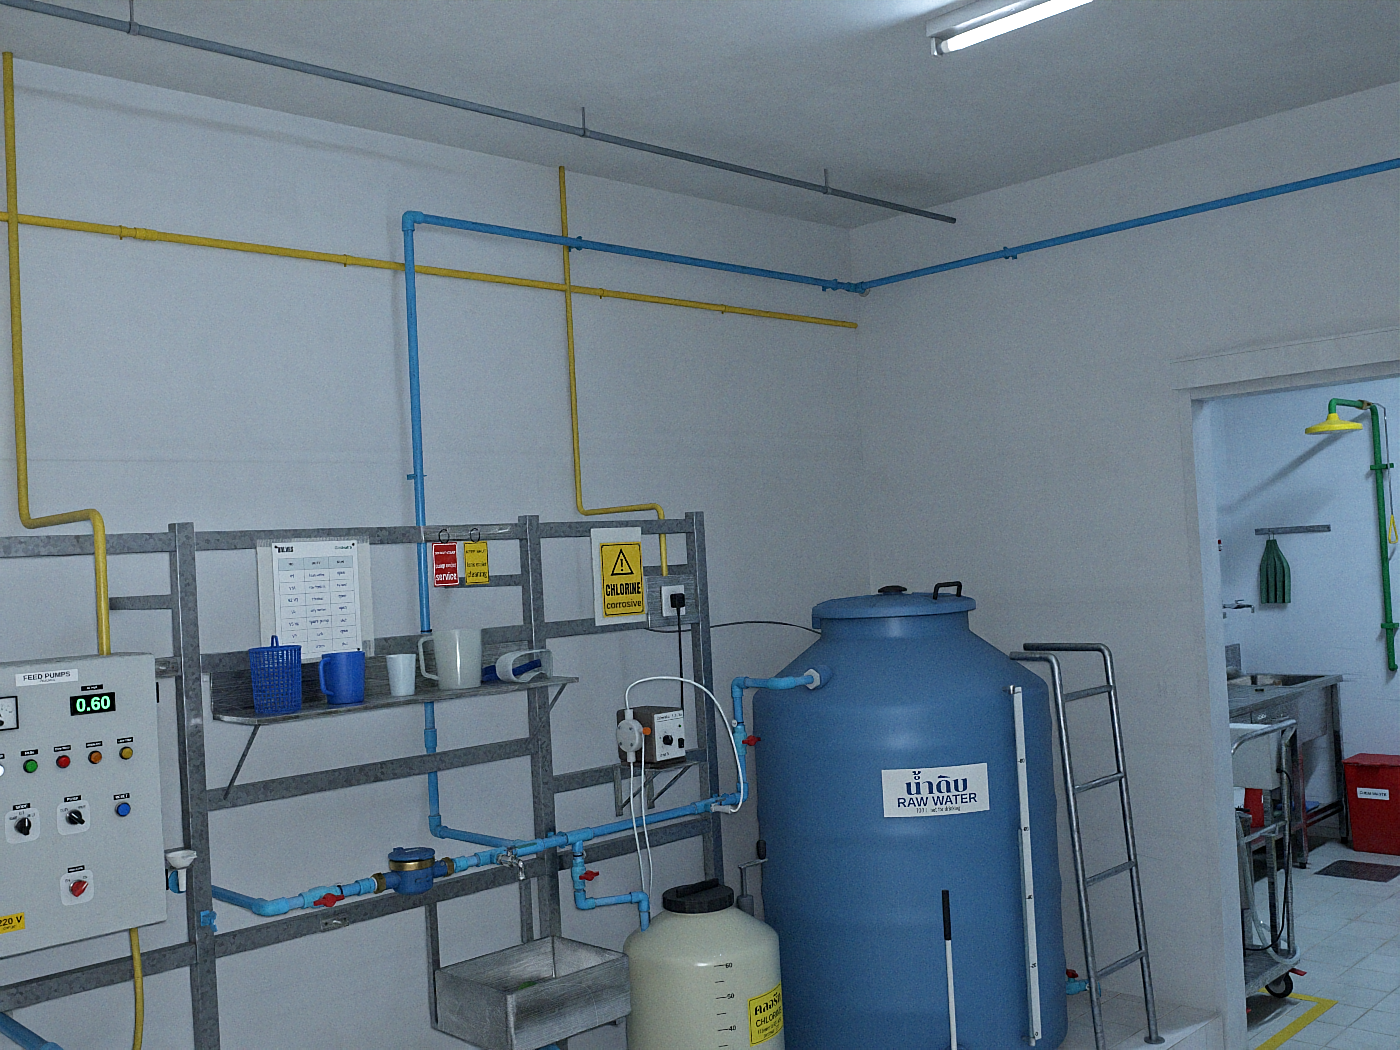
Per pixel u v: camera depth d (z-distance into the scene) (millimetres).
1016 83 3552
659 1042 3327
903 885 3664
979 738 3691
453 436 3770
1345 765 6631
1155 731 4241
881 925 3673
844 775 3722
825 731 3753
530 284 3964
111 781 2510
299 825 3375
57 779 2442
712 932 3376
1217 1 3061
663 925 3431
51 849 2427
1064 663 4468
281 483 3395
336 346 3527
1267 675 7072
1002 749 3725
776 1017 3404
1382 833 6522
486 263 3885
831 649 3970
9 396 2948
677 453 4380
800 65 3337
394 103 3442
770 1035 3373
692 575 3832
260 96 3333
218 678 2834
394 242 3670
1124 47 3326
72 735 2465
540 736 3425
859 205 4734
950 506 4780
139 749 2551
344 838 3460
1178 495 4170
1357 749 6840
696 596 3856
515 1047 2906
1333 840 6880
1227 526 7258
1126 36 3253
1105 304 4332
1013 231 4570
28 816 2402
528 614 3440
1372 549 6769
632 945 3431
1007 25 2956
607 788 4090
